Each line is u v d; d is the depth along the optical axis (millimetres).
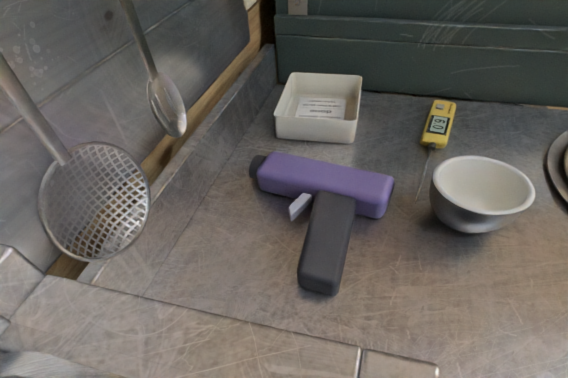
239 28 547
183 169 384
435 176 373
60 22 253
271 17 694
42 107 252
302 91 615
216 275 368
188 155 390
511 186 383
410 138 521
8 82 199
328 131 503
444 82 595
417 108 578
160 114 344
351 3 551
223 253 388
